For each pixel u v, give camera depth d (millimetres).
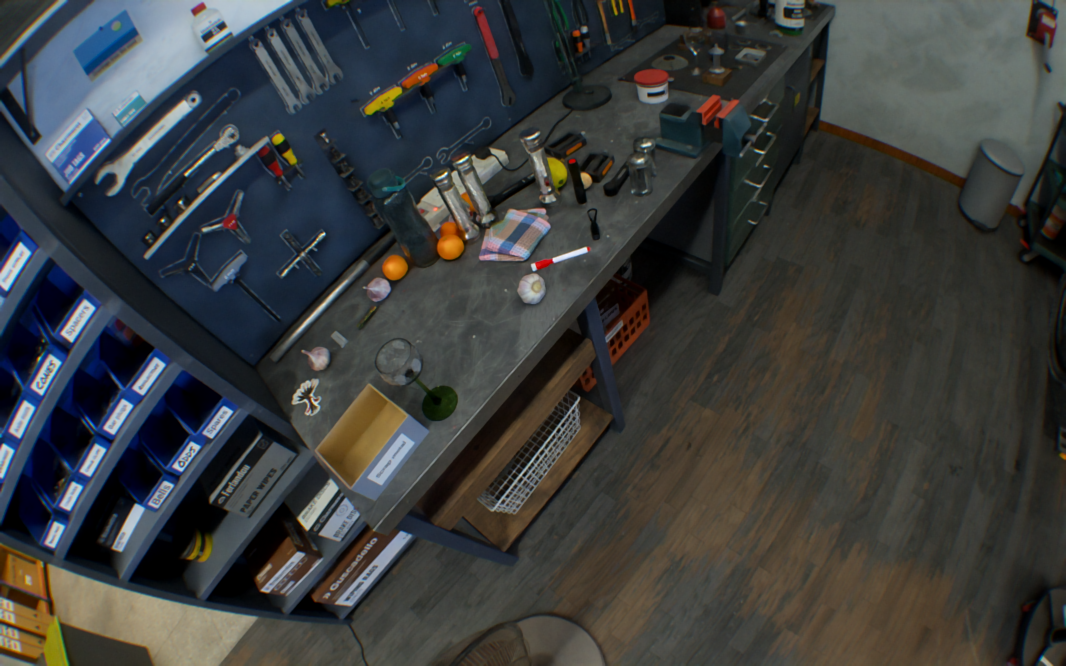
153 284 701
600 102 1232
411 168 1090
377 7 781
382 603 1391
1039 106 990
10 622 981
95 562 570
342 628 1357
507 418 995
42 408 406
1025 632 599
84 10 324
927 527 1041
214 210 748
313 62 753
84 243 457
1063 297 800
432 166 1137
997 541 893
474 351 840
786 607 1079
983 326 1312
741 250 1858
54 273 483
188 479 695
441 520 904
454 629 1293
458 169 887
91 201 519
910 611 918
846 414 1350
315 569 1130
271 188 830
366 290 1025
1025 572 774
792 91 1498
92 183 506
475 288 931
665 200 950
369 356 903
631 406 1599
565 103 1272
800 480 1285
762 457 1367
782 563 1160
